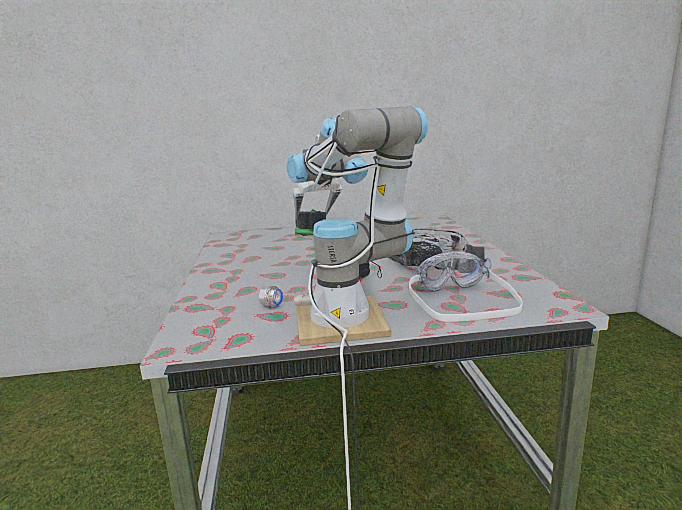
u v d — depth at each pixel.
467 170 2.237
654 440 1.635
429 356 0.934
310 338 0.932
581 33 2.119
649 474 1.490
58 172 2.000
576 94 2.198
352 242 0.946
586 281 2.505
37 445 1.754
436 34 2.038
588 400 1.069
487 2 2.027
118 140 1.994
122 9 1.855
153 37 1.898
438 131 2.164
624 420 1.741
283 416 1.854
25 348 2.207
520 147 2.238
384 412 1.850
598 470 1.516
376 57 2.033
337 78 2.037
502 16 2.052
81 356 2.255
